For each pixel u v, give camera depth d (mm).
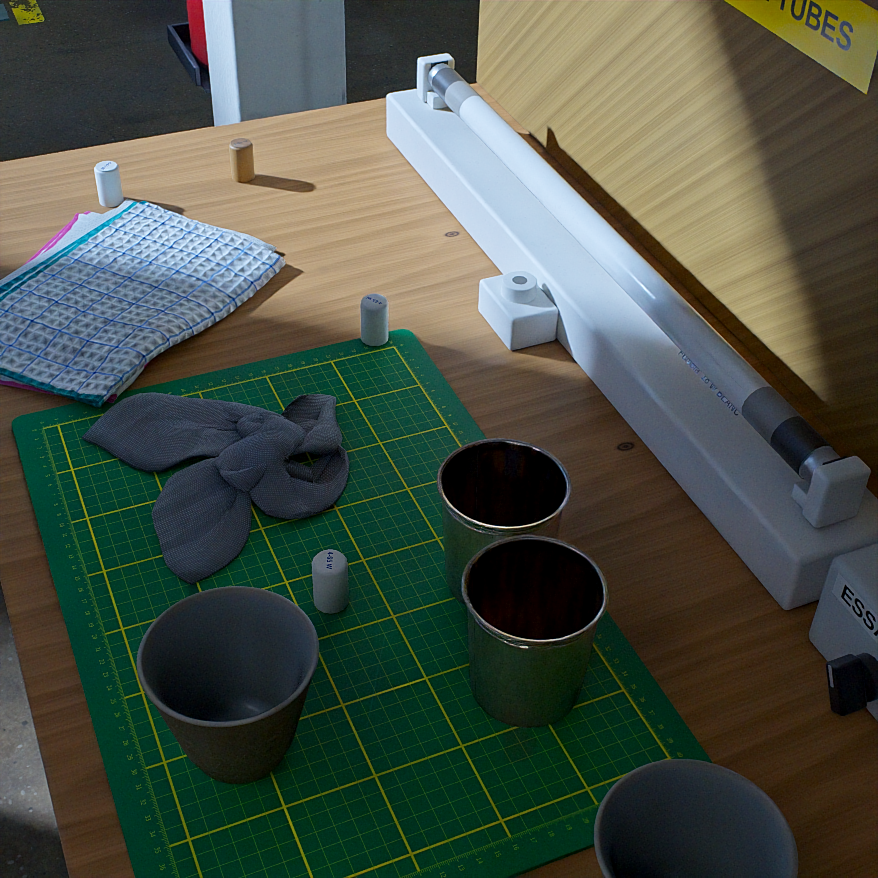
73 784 664
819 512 752
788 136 865
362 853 635
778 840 569
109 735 684
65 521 808
